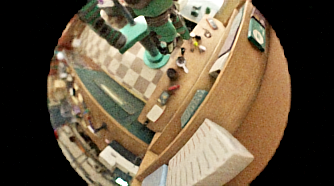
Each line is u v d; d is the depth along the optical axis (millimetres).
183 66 584
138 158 558
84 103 604
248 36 130
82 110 632
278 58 84
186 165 113
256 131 102
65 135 824
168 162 187
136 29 576
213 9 736
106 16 1482
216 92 160
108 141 597
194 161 106
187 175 90
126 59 1501
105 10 1145
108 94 892
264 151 59
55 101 1023
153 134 792
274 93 89
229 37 289
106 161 364
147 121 661
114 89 1139
